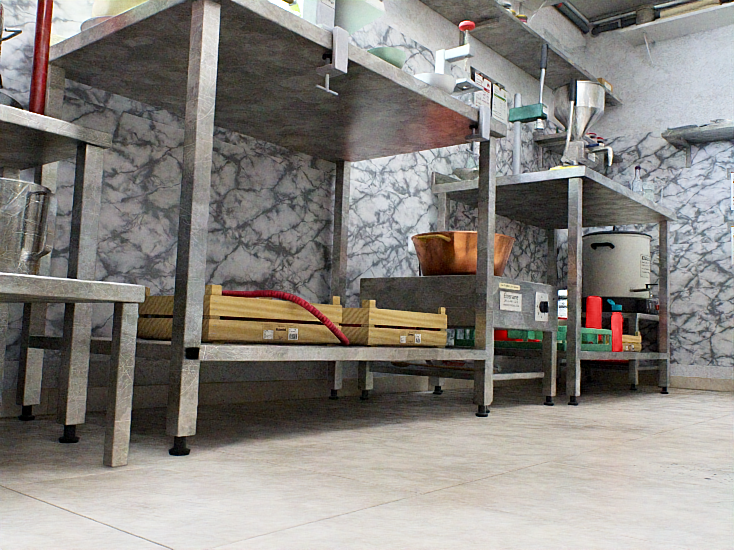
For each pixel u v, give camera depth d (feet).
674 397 10.704
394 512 3.056
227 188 7.370
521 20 11.369
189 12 4.658
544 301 8.290
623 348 10.944
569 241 8.854
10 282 3.367
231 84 5.993
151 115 6.687
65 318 4.598
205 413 6.385
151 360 6.615
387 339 6.388
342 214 8.372
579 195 8.867
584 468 4.317
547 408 8.135
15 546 2.397
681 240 13.364
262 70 5.644
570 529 2.888
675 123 13.641
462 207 10.938
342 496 3.322
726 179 12.965
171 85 6.075
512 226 12.179
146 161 6.632
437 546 2.582
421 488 3.562
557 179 9.022
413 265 9.895
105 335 6.262
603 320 13.652
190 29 4.923
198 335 4.320
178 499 3.142
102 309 6.246
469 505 3.238
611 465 4.456
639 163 14.003
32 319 5.511
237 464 4.015
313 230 8.353
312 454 4.438
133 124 6.536
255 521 2.828
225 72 5.719
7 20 5.678
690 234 13.272
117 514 2.853
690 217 13.300
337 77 5.735
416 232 9.972
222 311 5.002
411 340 6.691
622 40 14.465
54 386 5.900
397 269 9.605
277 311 5.374
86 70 5.794
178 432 4.193
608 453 4.942
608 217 11.579
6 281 3.353
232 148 7.437
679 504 3.428
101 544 2.455
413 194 9.941
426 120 6.780
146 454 4.220
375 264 9.239
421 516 3.006
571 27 14.375
